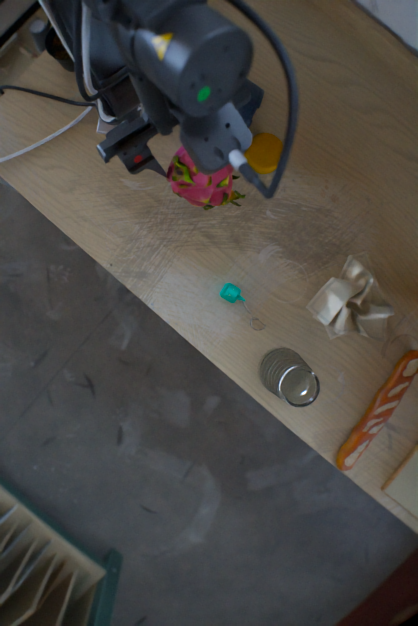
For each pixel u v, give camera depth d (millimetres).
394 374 600
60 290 1478
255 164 601
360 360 617
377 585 1431
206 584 1434
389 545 1439
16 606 1109
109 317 1475
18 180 627
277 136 630
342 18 615
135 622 1425
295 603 1429
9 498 1290
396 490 596
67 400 1463
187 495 1449
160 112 319
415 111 633
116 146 345
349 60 636
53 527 1323
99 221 625
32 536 1285
